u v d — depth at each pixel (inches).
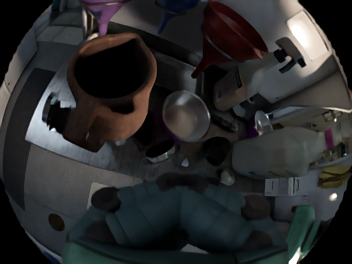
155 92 13.64
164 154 9.28
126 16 10.52
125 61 7.40
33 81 34.72
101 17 7.19
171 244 2.56
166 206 2.08
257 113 18.24
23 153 28.72
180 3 6.47
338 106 7.92
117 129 7.43
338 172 29.44
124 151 10.97
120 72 8.38
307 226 8.17
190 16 10.10
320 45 6.39
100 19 7.48
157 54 14.40
